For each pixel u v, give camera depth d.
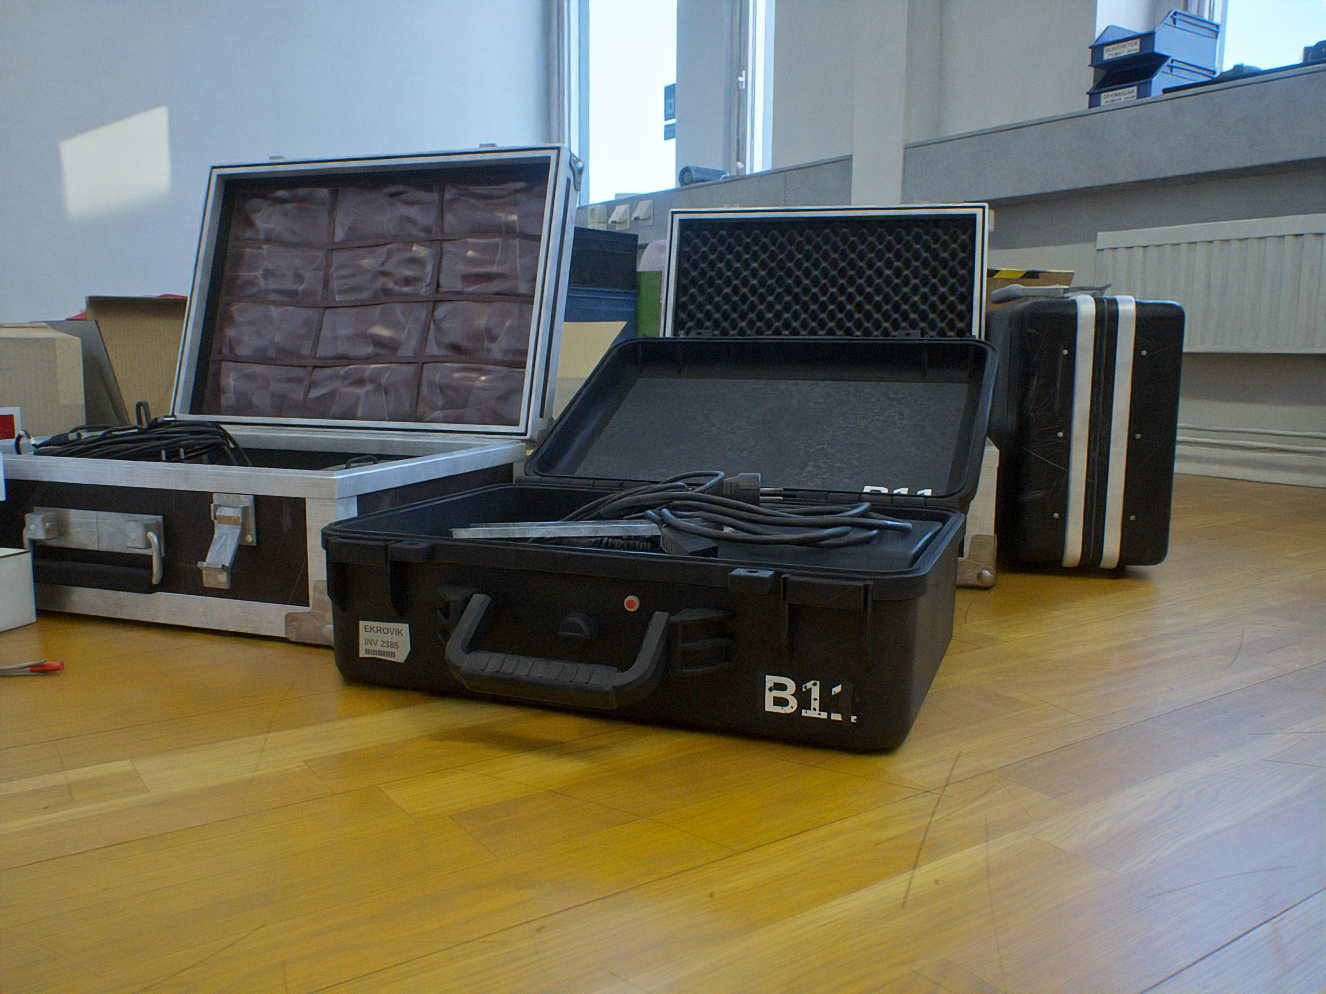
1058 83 2.472
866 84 2.778
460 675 0.706
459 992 0.438
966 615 1.063
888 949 0.472
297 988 0.440
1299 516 1.716
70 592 1.018
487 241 1.335
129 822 0.590
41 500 1.018
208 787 0.637
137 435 1.093
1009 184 2.456
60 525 1.009
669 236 1.589
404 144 4.395
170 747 0.700
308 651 0.920
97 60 3.752
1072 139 2.320
